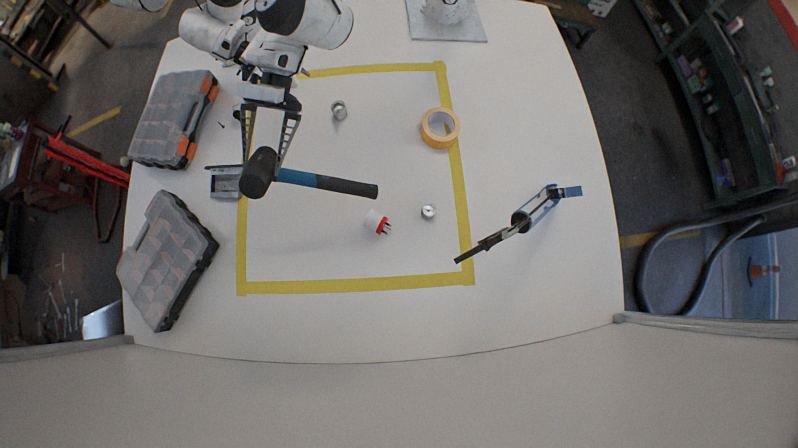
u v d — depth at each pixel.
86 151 1.519
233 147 0.822
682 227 1.469
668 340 0.431
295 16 0.329
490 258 0.760
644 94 1.741
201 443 0.277
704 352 0.298
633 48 1.836
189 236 0.690
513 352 0.670
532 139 0.818
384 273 0.756
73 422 0.191
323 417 0.407
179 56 0.904
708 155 1.423
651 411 0.234
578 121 0.832
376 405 0.454
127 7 0.390
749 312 1.372
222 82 0.868
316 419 0.398
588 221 0.775
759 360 0.160
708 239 1.523
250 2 0.713
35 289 1.478
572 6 1.527
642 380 0.324
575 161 0.807
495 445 0.288
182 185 0.804
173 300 0.665
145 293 0.656
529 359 0.593
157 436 0.259
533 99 0.843
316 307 0.742
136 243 0.710
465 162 0.805
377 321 0.736
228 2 0.456
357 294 0.748
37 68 1.423
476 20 0.887
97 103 1.797
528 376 0.494
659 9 1.785
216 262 0.763
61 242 1.562
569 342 0.650
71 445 0.145
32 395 0.179
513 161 0.806
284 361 0.717
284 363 0.712
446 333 0.729
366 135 0.821
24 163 0.880
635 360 0.408
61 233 1.577
